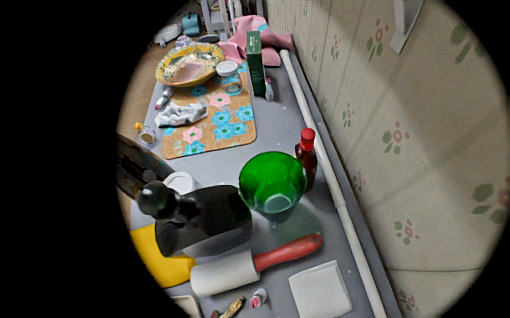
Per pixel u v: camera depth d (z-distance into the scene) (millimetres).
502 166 129
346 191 391
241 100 485
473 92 143
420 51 187
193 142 401
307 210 360
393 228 312
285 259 282
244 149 413
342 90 396
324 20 401
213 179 367
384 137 289
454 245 191
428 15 162
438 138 193
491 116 132
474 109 146
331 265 309
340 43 357
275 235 329
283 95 521
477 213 159
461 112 160
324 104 524
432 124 197
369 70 288
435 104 187
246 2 1420
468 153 161
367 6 249
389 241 331
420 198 237
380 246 368
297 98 495
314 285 287
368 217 399
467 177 166
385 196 319
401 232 291
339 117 441
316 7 425
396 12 182
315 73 543
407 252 282
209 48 533
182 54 516
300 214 354
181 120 401
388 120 271
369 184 366
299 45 645
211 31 1242
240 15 1256
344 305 268
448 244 200
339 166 422
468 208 169
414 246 263
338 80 404
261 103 494
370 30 259
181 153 382
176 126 417
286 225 340
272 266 301
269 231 331
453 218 189
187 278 260
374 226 379
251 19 611
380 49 250
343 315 273
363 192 399
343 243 336
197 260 287
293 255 284
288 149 428
